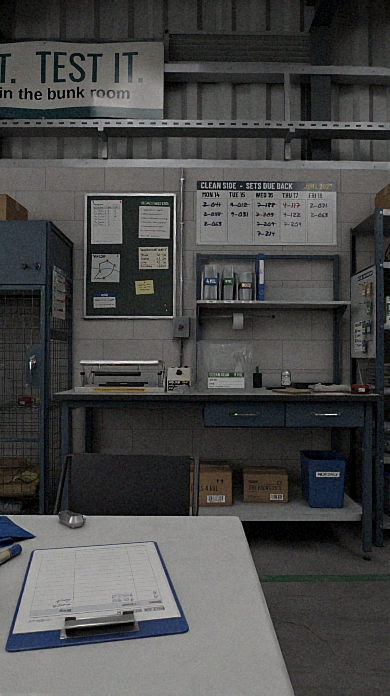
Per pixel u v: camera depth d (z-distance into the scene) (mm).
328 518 2680
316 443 3326
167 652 587
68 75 3316
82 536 971
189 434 3320
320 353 3335
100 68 3325
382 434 2830
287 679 539
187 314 3332
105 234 3321
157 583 759
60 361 3320
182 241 3311
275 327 3336
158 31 3503
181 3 3542
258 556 2687
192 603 707
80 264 3332
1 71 3320
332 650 1810
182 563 846
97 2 3521
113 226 3322
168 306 3318
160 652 587
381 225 2849
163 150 3500
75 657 575
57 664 561
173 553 889
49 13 3503
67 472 2623
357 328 3155
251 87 3529
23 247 2749
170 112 3528
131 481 1529
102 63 3326
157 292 3319
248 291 3068
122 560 845
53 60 3324
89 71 3321
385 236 3352
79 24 3533
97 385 2869
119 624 636
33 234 2750
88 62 3326
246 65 3378
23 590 734
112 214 3324
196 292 3280
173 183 3345
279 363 3332
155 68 3328
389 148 3526
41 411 2729
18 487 2855
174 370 2804
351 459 3283
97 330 3325
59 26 3498
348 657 1765
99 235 3321
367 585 2336
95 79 3318
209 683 530
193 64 3375
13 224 2750
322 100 3393
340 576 2434
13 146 3481
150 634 620
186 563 846
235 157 3520
